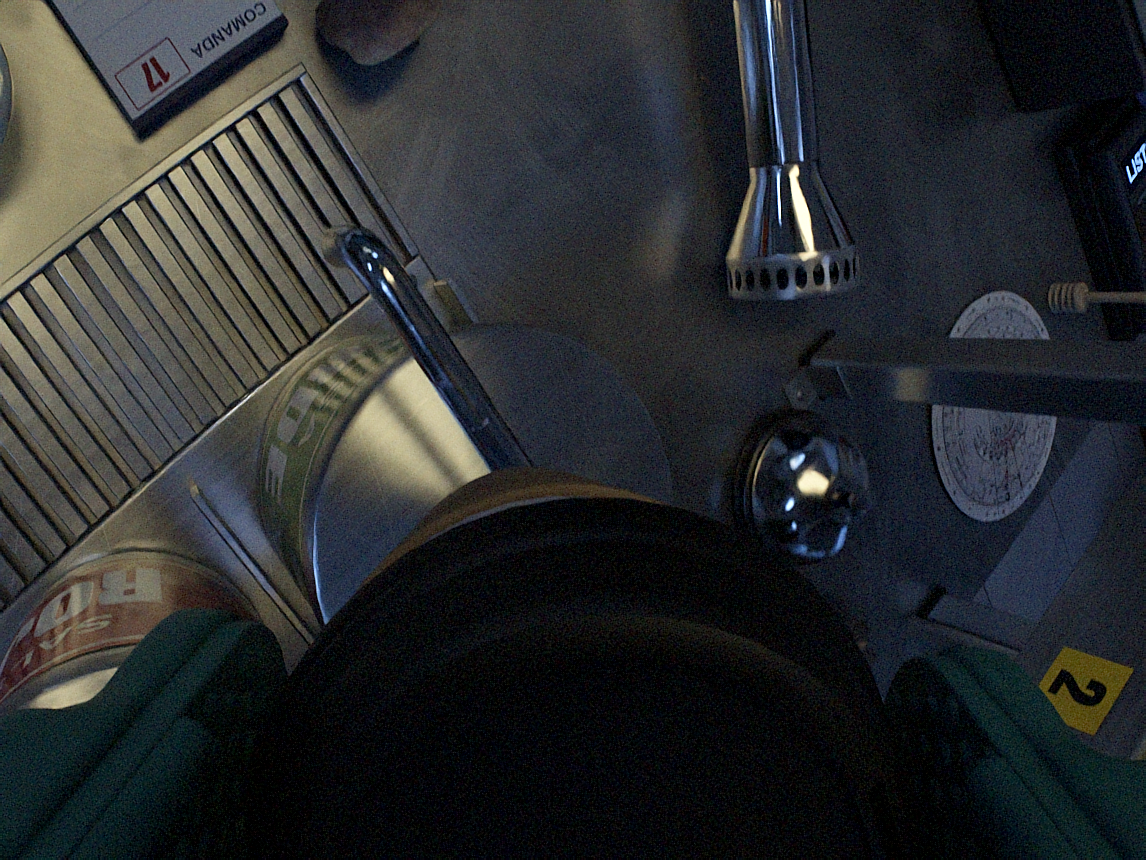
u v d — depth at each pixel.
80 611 0.264
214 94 0.344
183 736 0.065
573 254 0.430
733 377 0.483
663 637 0.066
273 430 0.331
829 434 0.472
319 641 0.076
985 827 0.063
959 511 0.588
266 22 0.339
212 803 0.074
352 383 0.265
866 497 0.453
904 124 0.528
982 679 0.079
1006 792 0.063
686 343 0.466
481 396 0.195
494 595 0.069
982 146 0.566
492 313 0.413
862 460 0.480
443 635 0.067
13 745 0.059
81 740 0.060
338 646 0.074
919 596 0.577
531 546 0.074
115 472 0.334
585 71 0.422
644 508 0.079
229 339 0.350
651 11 0.436
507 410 0.253
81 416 0.332
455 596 0.071
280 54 0.355
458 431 0.247
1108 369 0.337
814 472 0.460
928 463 0.567
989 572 0.612
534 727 0.069
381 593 0.076
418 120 0.386
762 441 0.481
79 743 0.060
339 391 0.271
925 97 0.536
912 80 0.529
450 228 0.399
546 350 0.258
